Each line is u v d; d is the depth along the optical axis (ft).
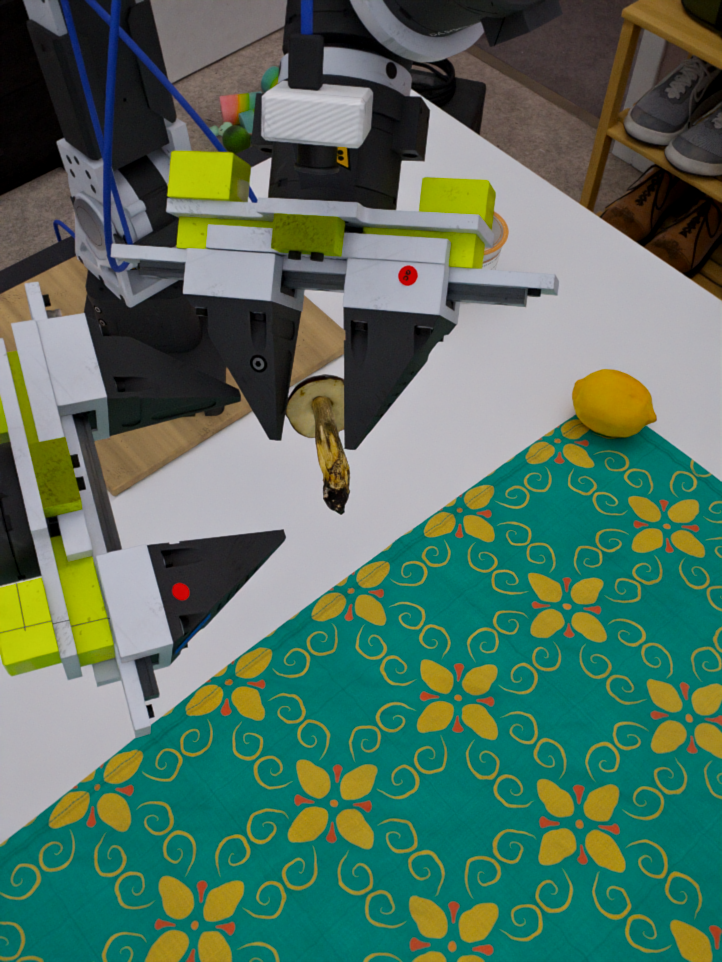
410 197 3.208
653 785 2.087
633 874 1.992
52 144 6.896
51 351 1.326
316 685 2.219
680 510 2.508
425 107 1.340
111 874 1.978
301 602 2.343
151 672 1.235
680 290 2.975
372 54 1.283
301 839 2.023
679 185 6.631
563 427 2.659
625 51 5.616
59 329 1.341
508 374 2.770
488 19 1.154
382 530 2.464
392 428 2.652
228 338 1.399
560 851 2.016
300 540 2.443
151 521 2.469
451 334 2.856
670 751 2.142
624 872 1.994
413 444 2.622
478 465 2.585
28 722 2.162
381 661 2.255
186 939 1.911
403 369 1.336
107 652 1.243
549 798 2.079
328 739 2.146
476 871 1.991
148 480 2.542
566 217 3.161
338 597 2.349
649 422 2.559
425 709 2.189
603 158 6.259
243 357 1.404
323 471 1.430
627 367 2.792
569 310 2.919
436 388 2.736
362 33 1.277
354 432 1.399
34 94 6.550
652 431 2.655
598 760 2.125
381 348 1.333
